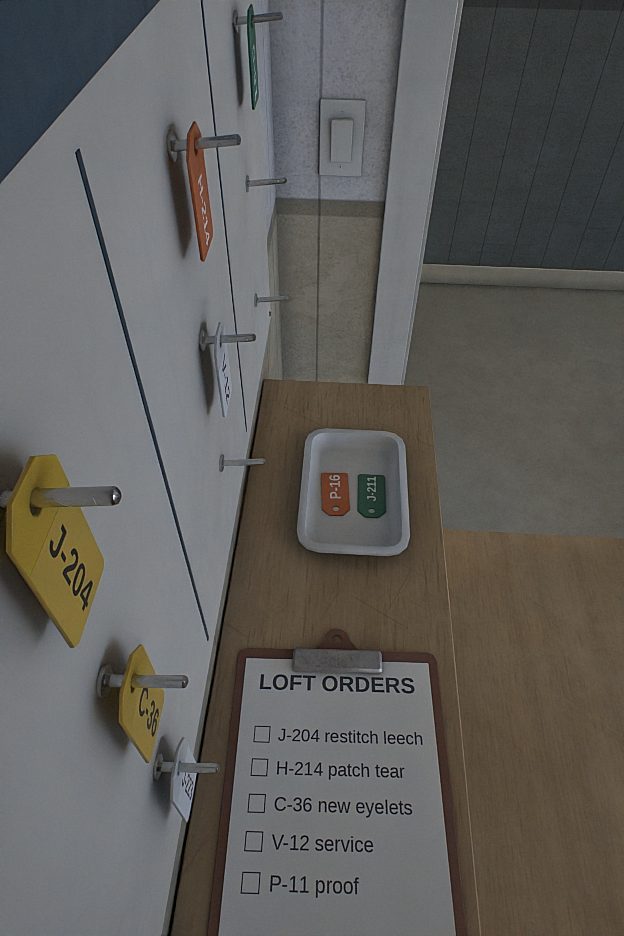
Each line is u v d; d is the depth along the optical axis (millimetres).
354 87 938
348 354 1321
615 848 1344
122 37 278
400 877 561
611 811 1391
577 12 2024
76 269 244
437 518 832
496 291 2753
